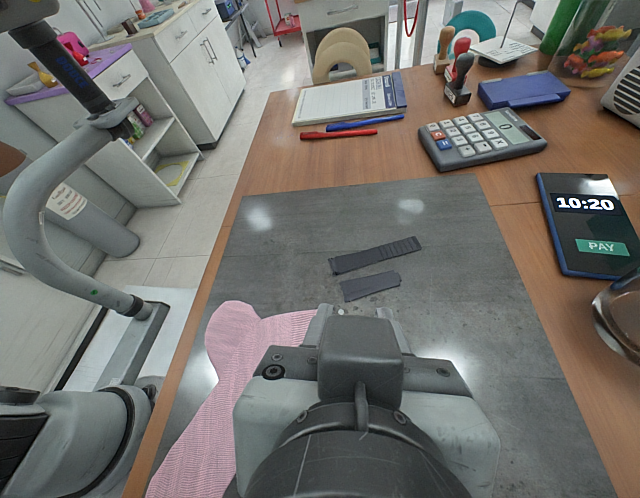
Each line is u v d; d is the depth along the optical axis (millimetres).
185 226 1738
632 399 183
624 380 190
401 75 531
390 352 71
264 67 3215
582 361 201
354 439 51
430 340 229
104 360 444
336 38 590
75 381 431
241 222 363
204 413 219
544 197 286
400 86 480
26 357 1085
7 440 195
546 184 294
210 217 1743
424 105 451
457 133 357
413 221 308
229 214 380
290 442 55
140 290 520
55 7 191
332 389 71
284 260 310
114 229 1545
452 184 330
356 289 264
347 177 378
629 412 179
